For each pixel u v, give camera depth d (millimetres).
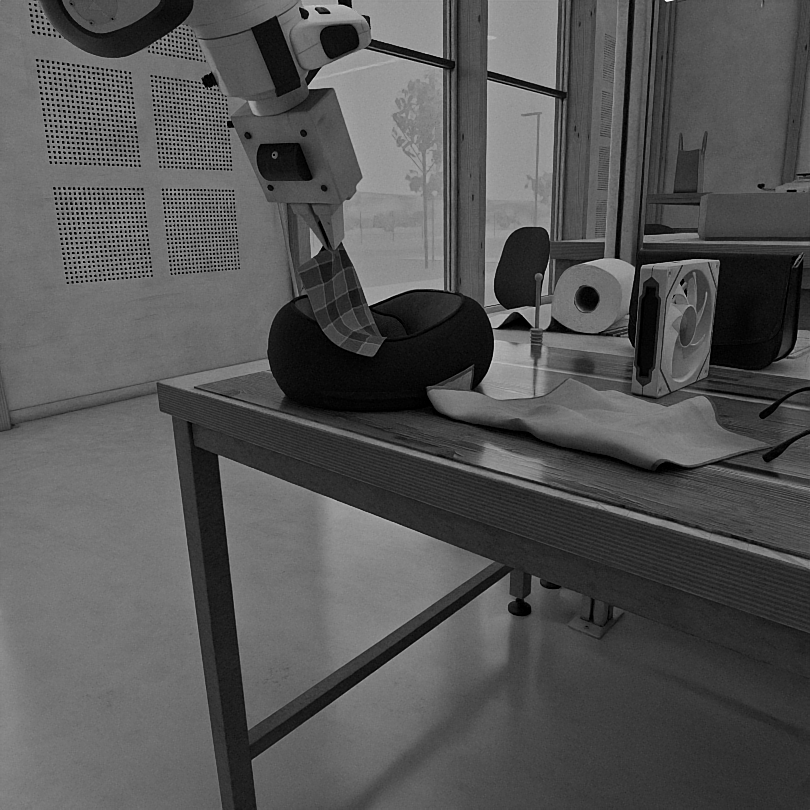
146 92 3493
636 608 453
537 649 1480
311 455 640
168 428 3155
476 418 609
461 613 1624
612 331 1101
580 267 1068
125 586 1770
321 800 1096
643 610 450
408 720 1275
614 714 1276
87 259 3415
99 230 3436
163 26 460
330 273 645
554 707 1300
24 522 2166
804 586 361
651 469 491
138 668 1437
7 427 3169
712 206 1389
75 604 1687
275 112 533
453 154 5763
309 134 538
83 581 1797
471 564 1856
